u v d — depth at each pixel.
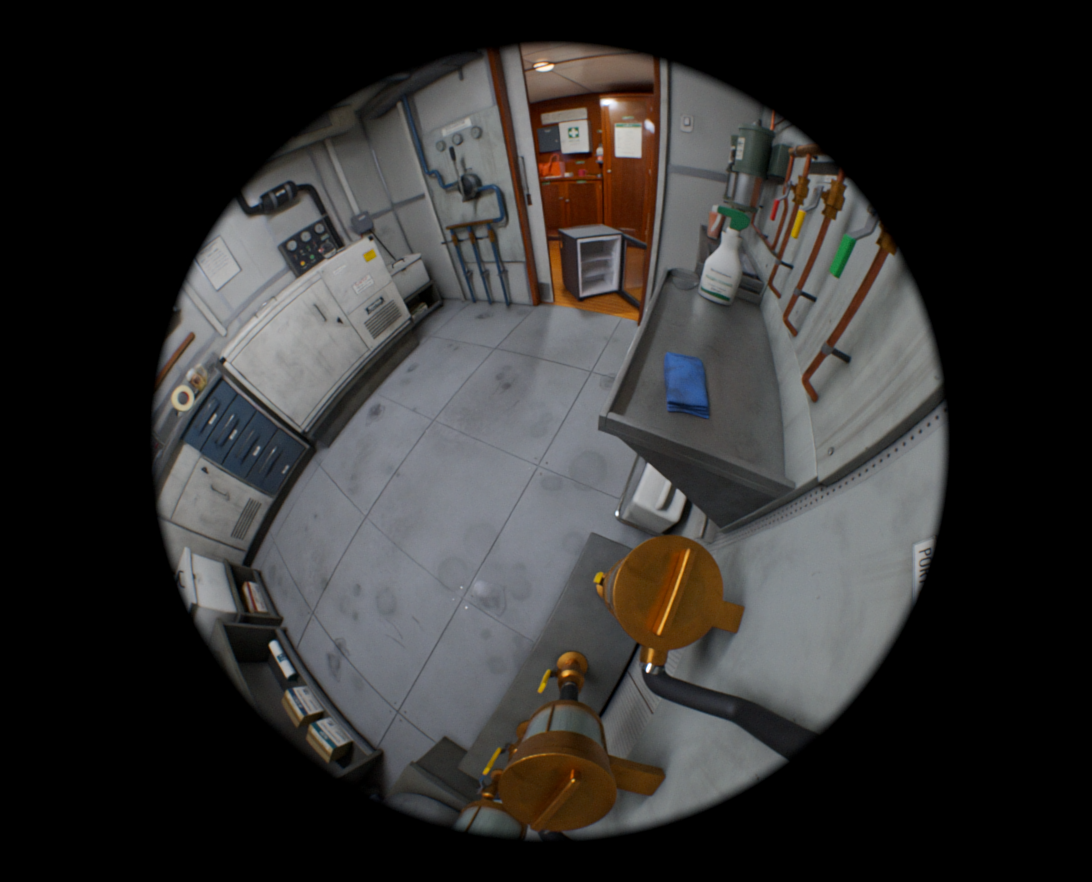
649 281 1.316
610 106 1.186
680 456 0.331
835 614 0.108
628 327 1.648
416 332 1.976
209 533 0.643
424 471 1.211
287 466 1.160
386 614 0.842
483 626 0.815
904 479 0.083
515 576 0.914
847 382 0.178
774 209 0.259
